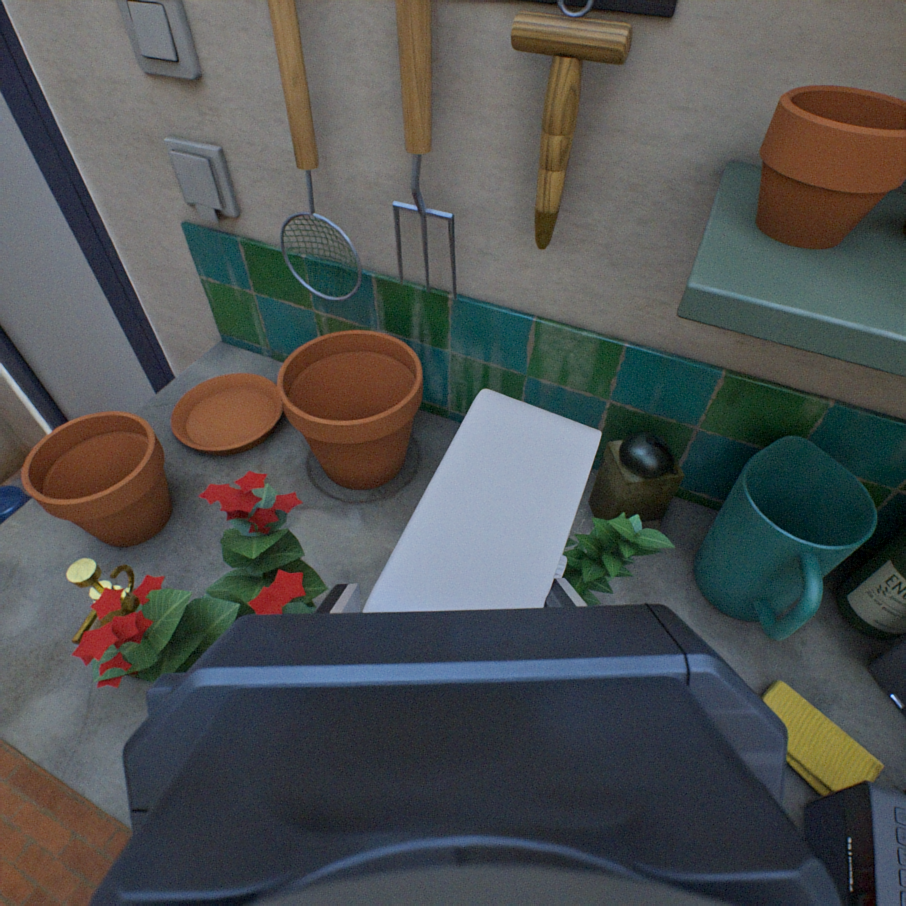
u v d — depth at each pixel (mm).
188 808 68
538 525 179
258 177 644
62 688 535
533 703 89
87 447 634
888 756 503
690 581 621
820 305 299
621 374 607
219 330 872
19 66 695
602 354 599
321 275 697
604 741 79
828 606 601
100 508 556
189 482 704
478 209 555
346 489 700
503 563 171
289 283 731
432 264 625
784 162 311
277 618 116
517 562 171
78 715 519
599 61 390
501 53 450
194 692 95
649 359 579
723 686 96
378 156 561
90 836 1172
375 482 690
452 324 661
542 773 73
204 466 722
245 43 537
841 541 528
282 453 738
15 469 1824
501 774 73
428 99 463
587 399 651
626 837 60
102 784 481
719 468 637
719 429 600
